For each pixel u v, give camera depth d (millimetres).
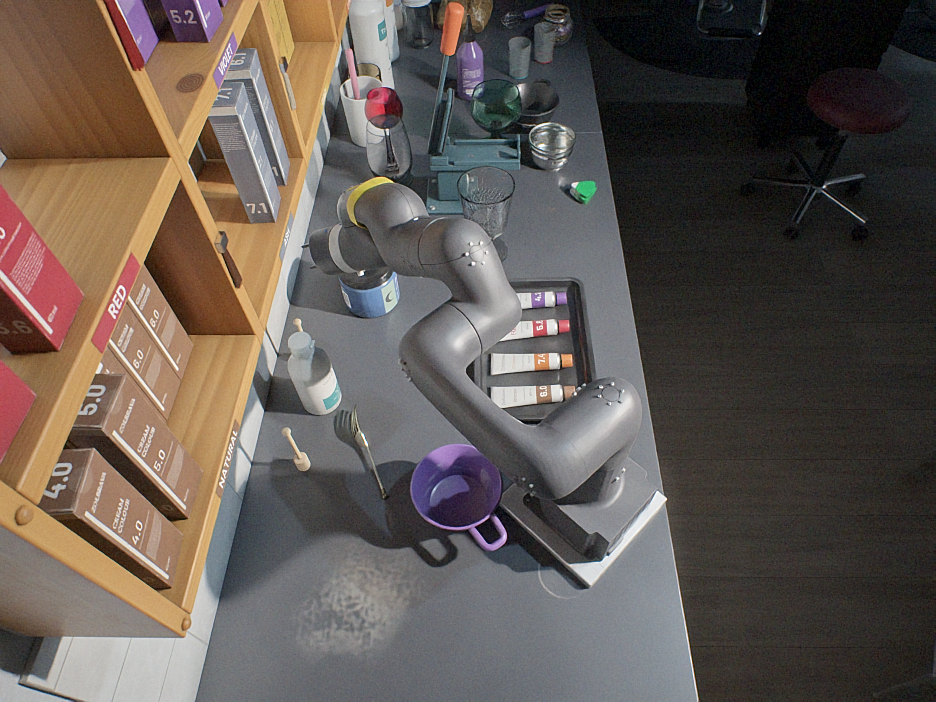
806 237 2564
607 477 795
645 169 2832
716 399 2129
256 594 885
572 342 1124
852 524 1869
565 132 1409
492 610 866
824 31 2456
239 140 675
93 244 436
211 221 561
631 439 739
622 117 3062
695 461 1998
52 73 438
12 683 509
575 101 1559
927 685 1420
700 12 3221
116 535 439
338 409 1058
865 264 2472
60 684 554
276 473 992
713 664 1658
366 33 1447
